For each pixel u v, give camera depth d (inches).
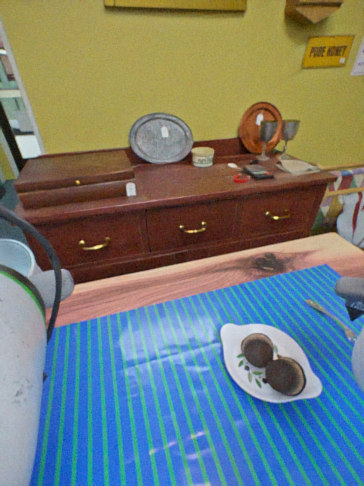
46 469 15.30
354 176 56.85
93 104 39.93
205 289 27.36
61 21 33.79
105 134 42.86
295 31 41.48
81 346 21.96
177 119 44.03
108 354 21.29
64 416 17.55
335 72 46.95
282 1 38.79
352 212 52.39
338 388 18.69
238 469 15.07
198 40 38.72
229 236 41.01
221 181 37.60
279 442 16.10
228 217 38.70
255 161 43.82
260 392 18.19
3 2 31.63
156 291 27.27
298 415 17.30
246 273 29.31
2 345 3.07
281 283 27.79
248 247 43.64
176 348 21.63
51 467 15.37
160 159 45.01
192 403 18.03
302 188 39.27
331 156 57.59
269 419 17.13
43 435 16.69
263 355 18.78
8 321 3.61
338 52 44.91
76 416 17.52
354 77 48.45
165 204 33.44
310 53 43.77
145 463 15.38
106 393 18.71
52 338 22.67
